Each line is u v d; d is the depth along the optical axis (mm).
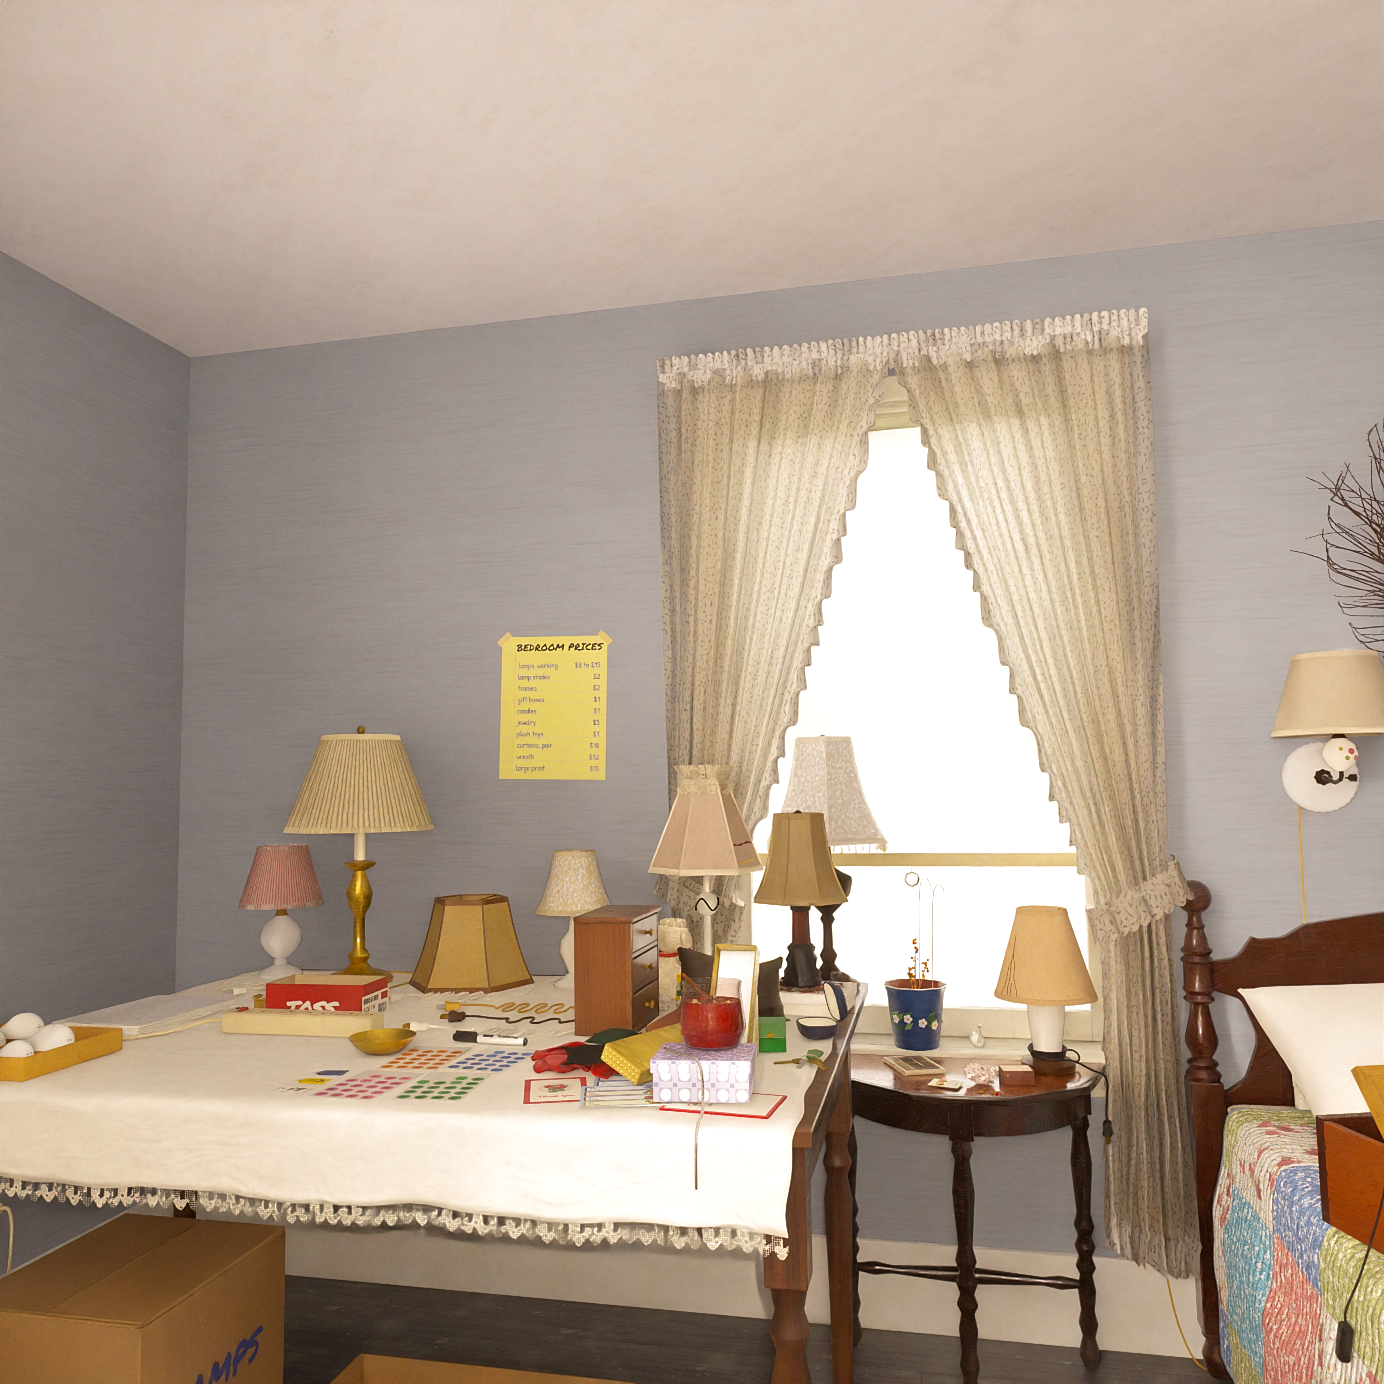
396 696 2907
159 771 2953
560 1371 2339
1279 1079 2294
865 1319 2503
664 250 2554
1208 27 1824
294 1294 2717
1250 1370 1938
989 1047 2515
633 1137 1429
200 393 3120
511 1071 1712
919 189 2309
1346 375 2455
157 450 2990
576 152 2154
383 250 2533
